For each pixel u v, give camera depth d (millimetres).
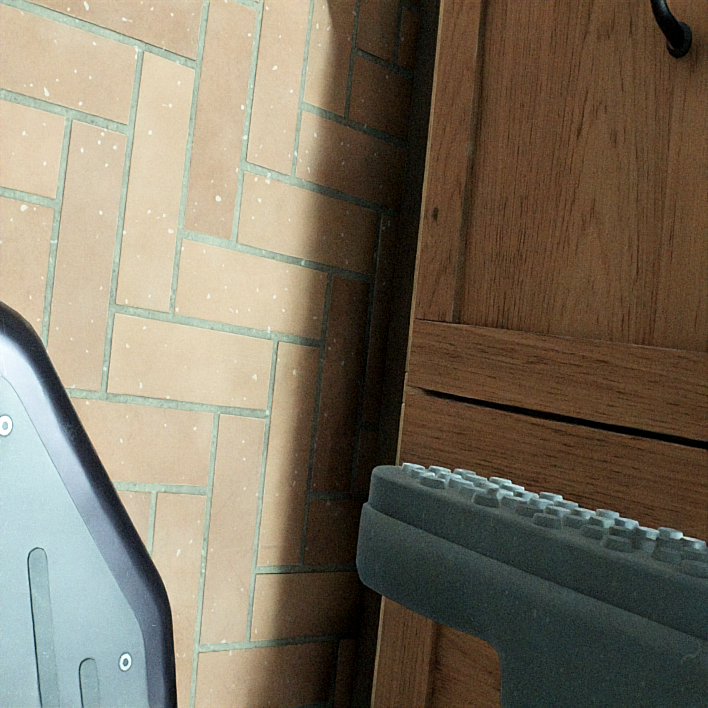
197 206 761
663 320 618
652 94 637
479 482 103
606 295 655
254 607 826
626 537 84
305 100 830
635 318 636
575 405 659
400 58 905
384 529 99
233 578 809
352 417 892
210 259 773
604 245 660
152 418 745
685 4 620
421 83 906
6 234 650
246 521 815
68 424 429
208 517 789
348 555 900
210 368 779
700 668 66
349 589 902
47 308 678
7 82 642
